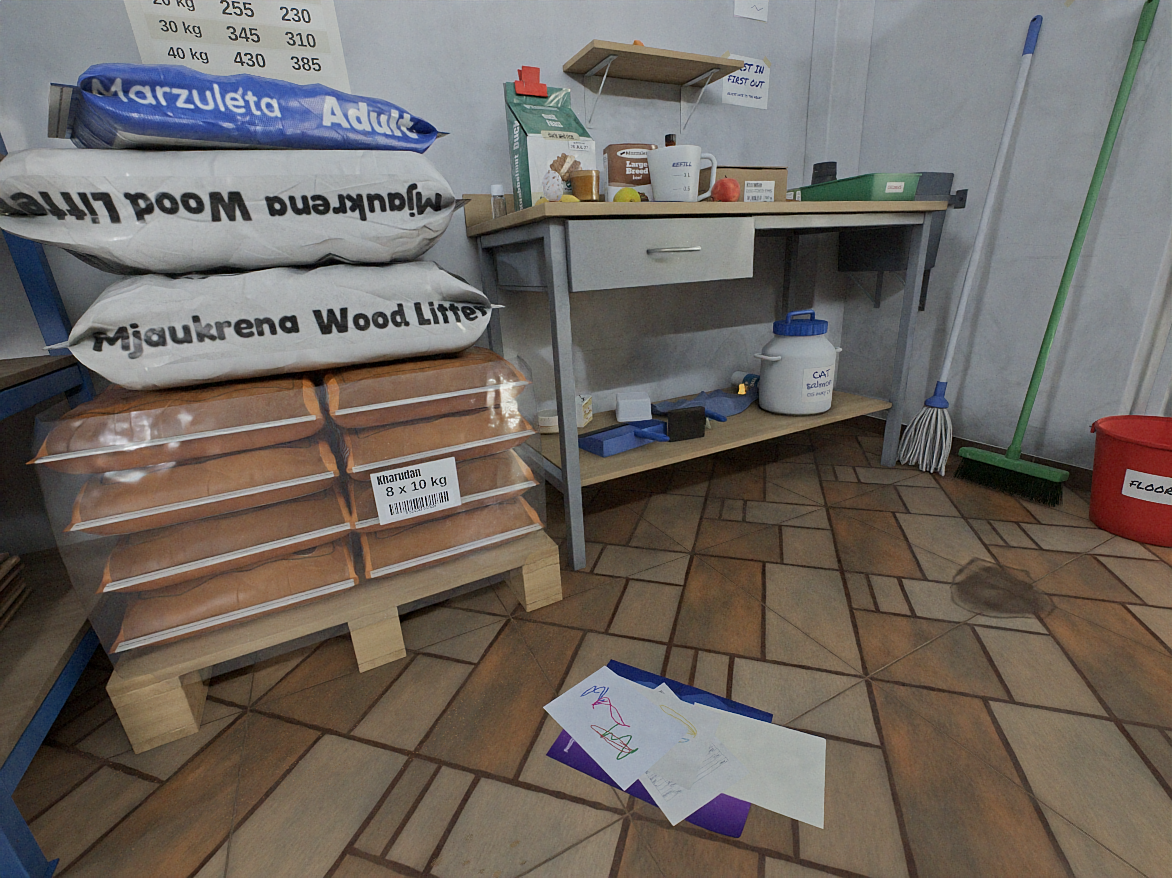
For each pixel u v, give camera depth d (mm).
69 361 1075
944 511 1525
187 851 725
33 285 1049
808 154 2015
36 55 1075
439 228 949
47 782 840
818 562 1312
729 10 1736
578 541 1314
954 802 731
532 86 1360
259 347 872
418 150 1012
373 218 901
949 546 1348
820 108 1934
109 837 750
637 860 683
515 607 1205
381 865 694
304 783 813
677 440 1528
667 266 1202
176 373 834
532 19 1475
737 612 1145
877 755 805
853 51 1881
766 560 1333
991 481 1631
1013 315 1683
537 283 1270
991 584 1189
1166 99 1308
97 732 929
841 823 713
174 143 793
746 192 1535
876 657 997
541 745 854
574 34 1537
